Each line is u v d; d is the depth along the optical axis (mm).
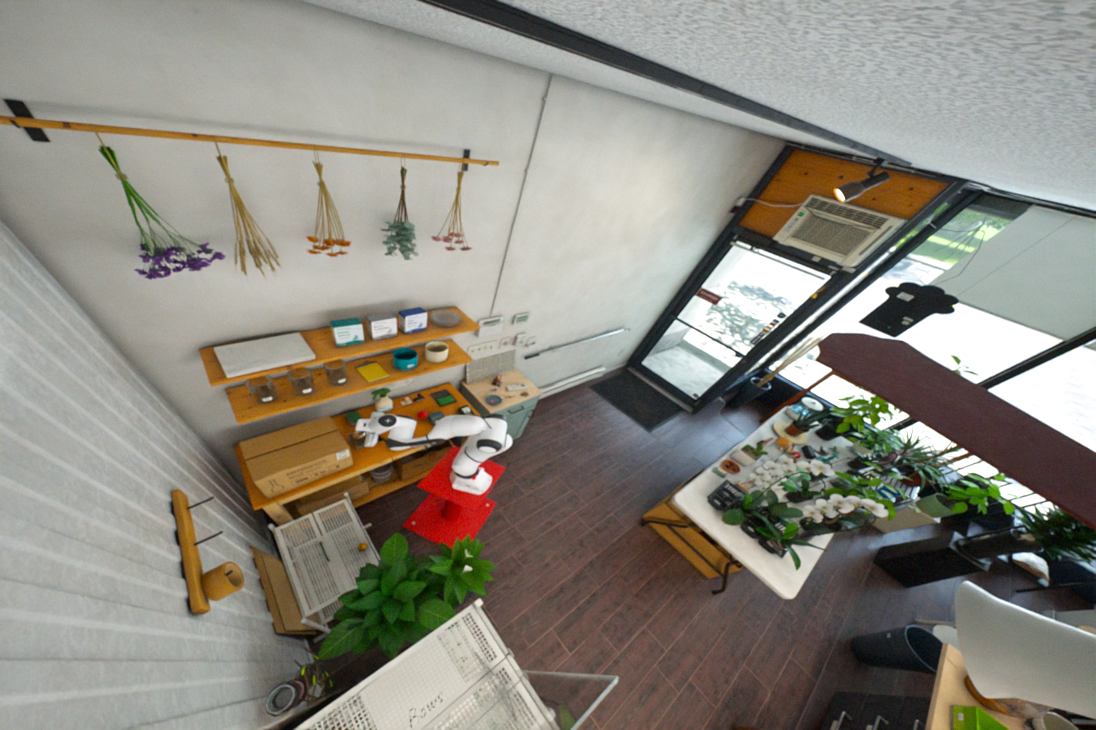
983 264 2723
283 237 1209
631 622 2189
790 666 2159
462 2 376
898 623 2489
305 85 956
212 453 1756
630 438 3444
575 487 2888
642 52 496
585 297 2634
